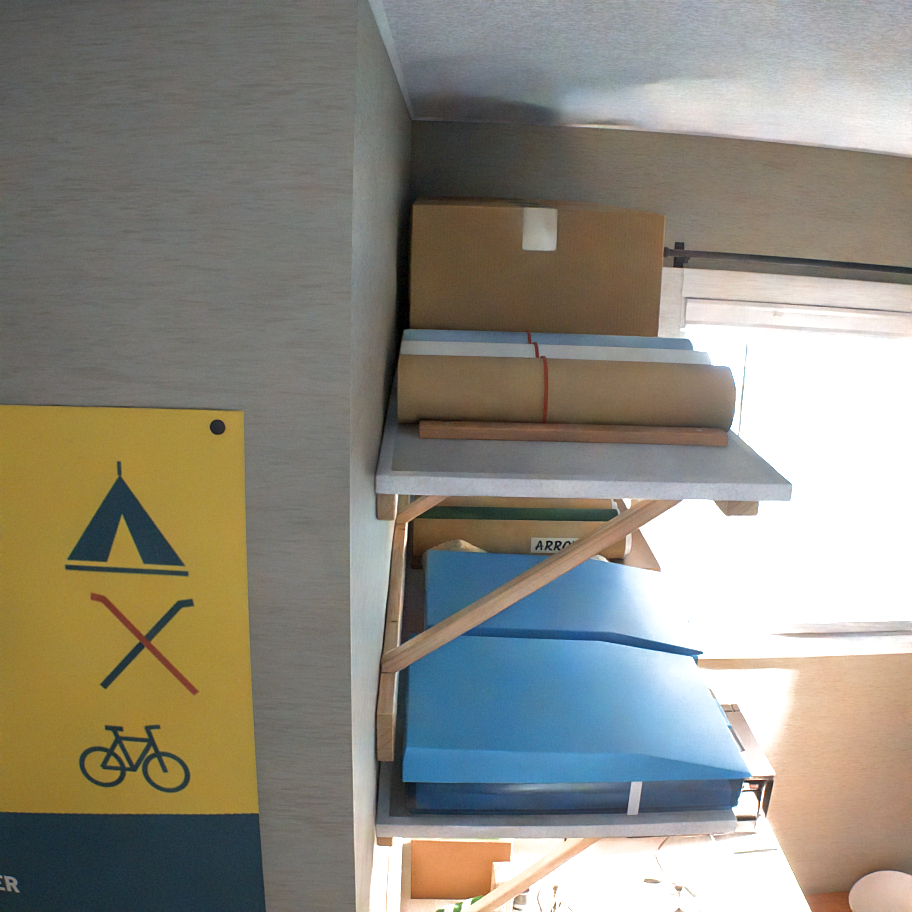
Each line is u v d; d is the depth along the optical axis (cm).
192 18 55.7
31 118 57.0
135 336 61.1
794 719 252.7
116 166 58.1
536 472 97.9
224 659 67.3
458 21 76.7
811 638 245.0
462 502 194.2
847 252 218.6
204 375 61.9
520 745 107.5
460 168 212.1
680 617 148.4
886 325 223.4
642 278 142.3
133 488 63.8
